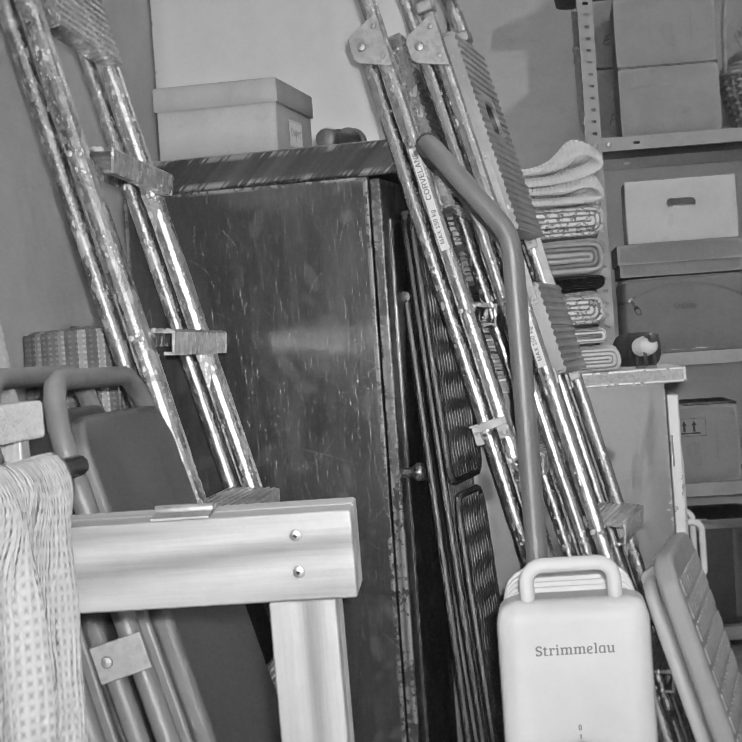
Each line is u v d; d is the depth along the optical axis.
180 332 2.275
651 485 3.004
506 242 2.157
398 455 2.697
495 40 5.838
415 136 2.640
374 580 2.705
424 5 2.659
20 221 2.657
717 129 5.045
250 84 2.760
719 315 5.083
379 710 2.708
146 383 2.207
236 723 1.852
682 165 5.792
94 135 3.151
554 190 3.039
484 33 5.840
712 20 5.065
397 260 2.755
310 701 1.267
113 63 2.571
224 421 2.613
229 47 3.677
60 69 2.228
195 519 1.257
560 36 5.820
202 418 2.625
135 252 2.777
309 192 2.715
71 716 1.037
